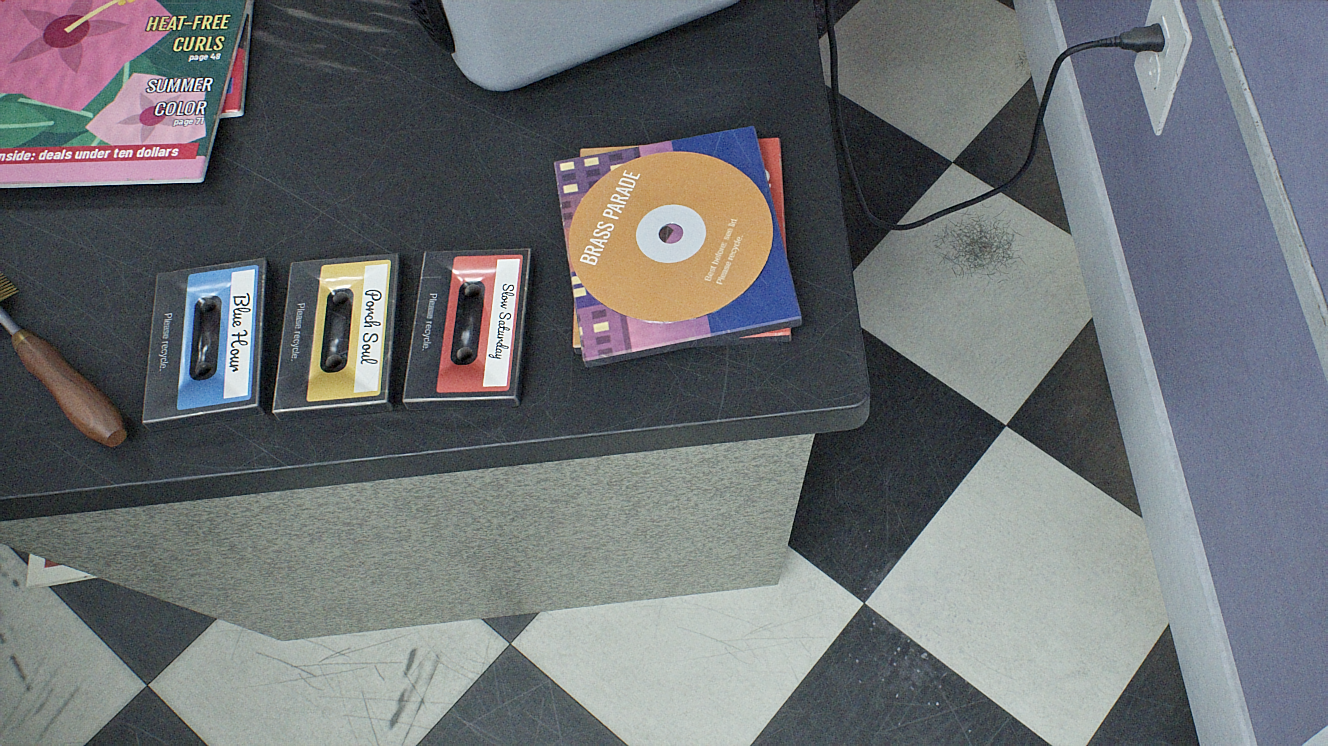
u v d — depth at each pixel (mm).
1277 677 1035
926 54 1622
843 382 767
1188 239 1138
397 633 1266
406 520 939
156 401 753
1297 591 976
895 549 1302
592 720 1222
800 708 1225
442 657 1254
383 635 1265
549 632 1264
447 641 1261
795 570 1292
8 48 887
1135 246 1297
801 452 898
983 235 1486
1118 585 1281
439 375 759
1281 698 1031
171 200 838
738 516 1033
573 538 1037
